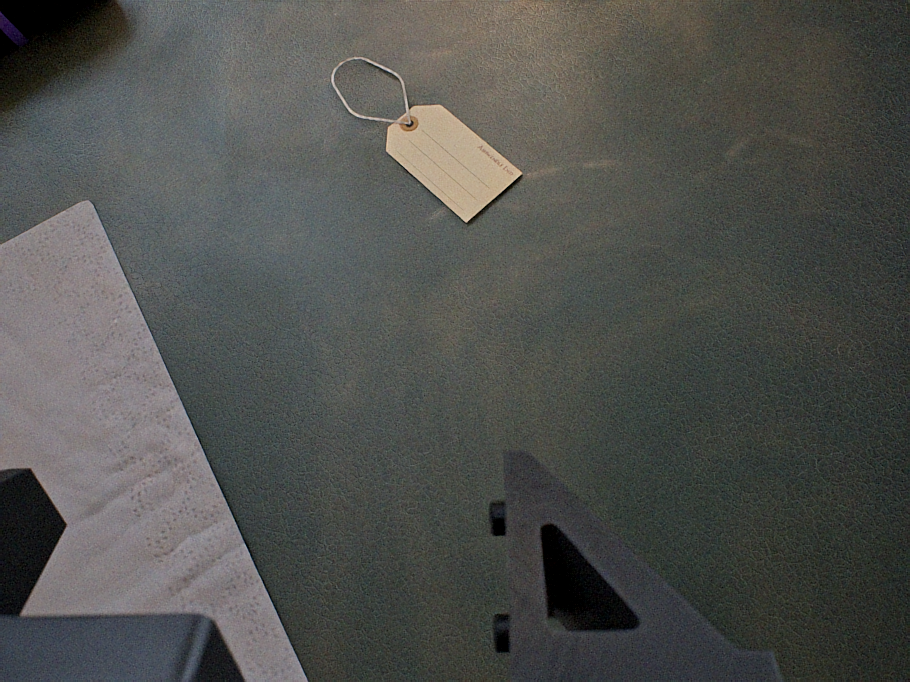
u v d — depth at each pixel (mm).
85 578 236
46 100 312
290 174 285
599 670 86
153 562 235
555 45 293
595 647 88
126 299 271
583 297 253
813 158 263
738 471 227
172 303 270
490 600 221
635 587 95
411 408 246
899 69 272
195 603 229
